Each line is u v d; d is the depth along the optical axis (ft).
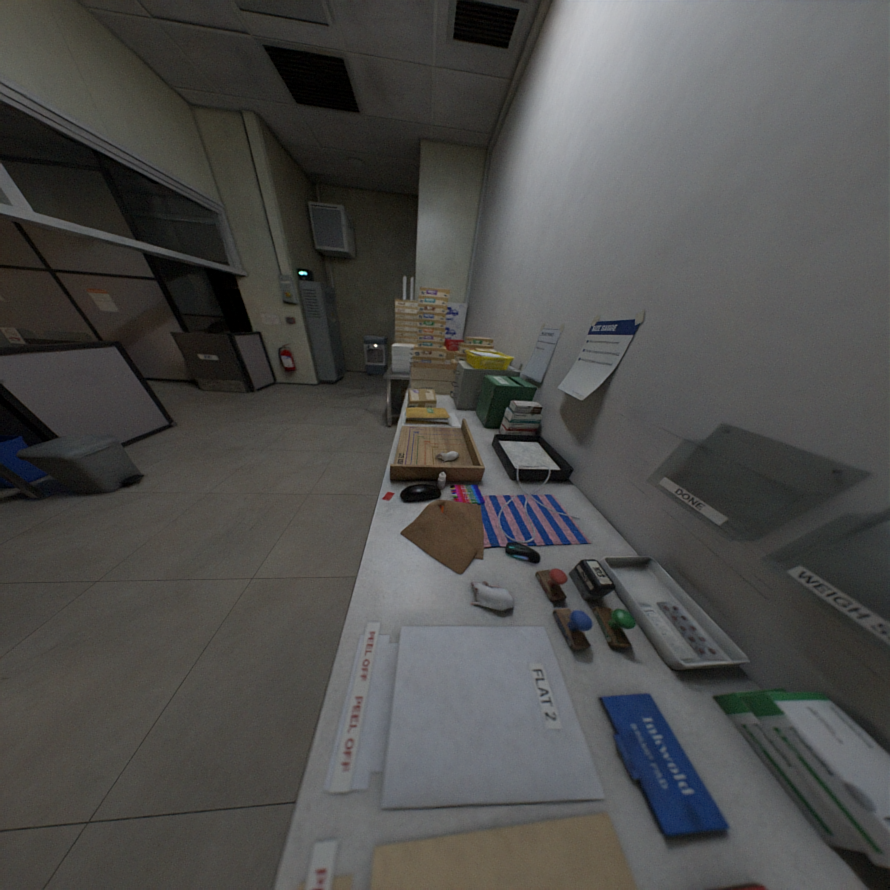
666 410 1.824
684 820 0.861
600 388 2.509
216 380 10.663
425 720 1.032
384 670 1.198
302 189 10.376
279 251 9.481
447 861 0.773
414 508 2.248
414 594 1.543
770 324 1.304
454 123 7.300
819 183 1.169
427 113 7.023
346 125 7.699
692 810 0.881
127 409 6.418
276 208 8.812
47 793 1.891
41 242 8.590
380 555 1.780
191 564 3.627
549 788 0.912
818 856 0.837
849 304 1.064
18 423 4.822
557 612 1.450
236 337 9.979
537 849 0.800
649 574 1.782
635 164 2.254
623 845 0.831
